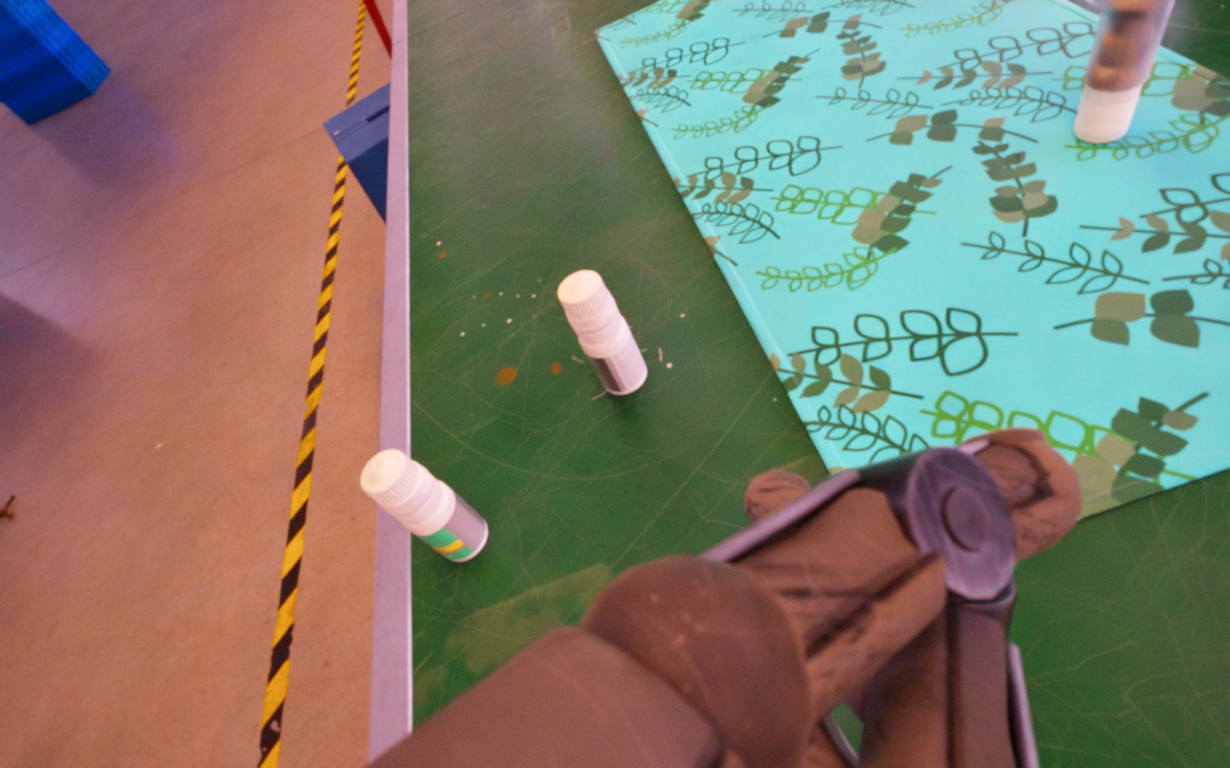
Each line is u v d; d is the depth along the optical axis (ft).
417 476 0.868
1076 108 1.145
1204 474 0.739
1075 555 0.738
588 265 1.334
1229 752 0.602
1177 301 0.872
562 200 1.508
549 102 1.824
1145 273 0.912
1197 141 1.018
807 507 0.191
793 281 1.117
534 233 1.465
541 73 1.954
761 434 0.965
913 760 0.164
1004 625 0.233
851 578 0.171
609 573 0.910
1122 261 0.935
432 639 0.938
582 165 1.571
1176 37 1.178
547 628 0.891
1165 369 0.824
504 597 0.941
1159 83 1.117
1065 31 1.278
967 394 0.890
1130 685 0.654
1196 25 1.180
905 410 0.906
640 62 1.777
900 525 0.183
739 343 1.082
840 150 1.284
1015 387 0.874
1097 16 1.274
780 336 1.055
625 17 1.983
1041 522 0.210
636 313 1.204
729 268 1.187
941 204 1.113
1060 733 0.649
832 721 0.335
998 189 1.091
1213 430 0.763
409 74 2.300
